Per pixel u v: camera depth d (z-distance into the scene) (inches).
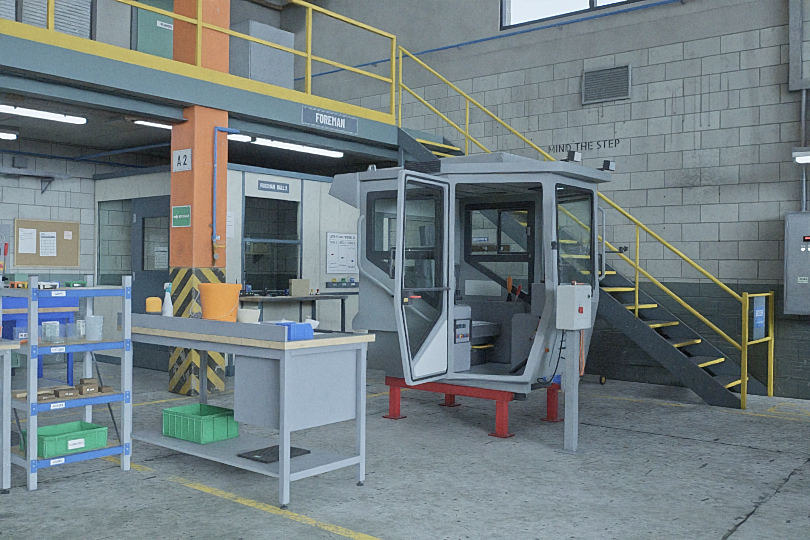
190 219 293.61
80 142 384.42
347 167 458.17
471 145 402.33
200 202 294.88
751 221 314.70
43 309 265.83
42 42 245.33
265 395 165.04
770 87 310.21
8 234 346.76
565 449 211.18
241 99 307.13
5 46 235.57
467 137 356.40
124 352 185.23
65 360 387.56
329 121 345.53
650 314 340.00
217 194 301.02
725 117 321.40
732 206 319.49
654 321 330.71
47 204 379.54
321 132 349.67
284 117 324.95
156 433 195.42
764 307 299.74
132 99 280.30
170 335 180.77
